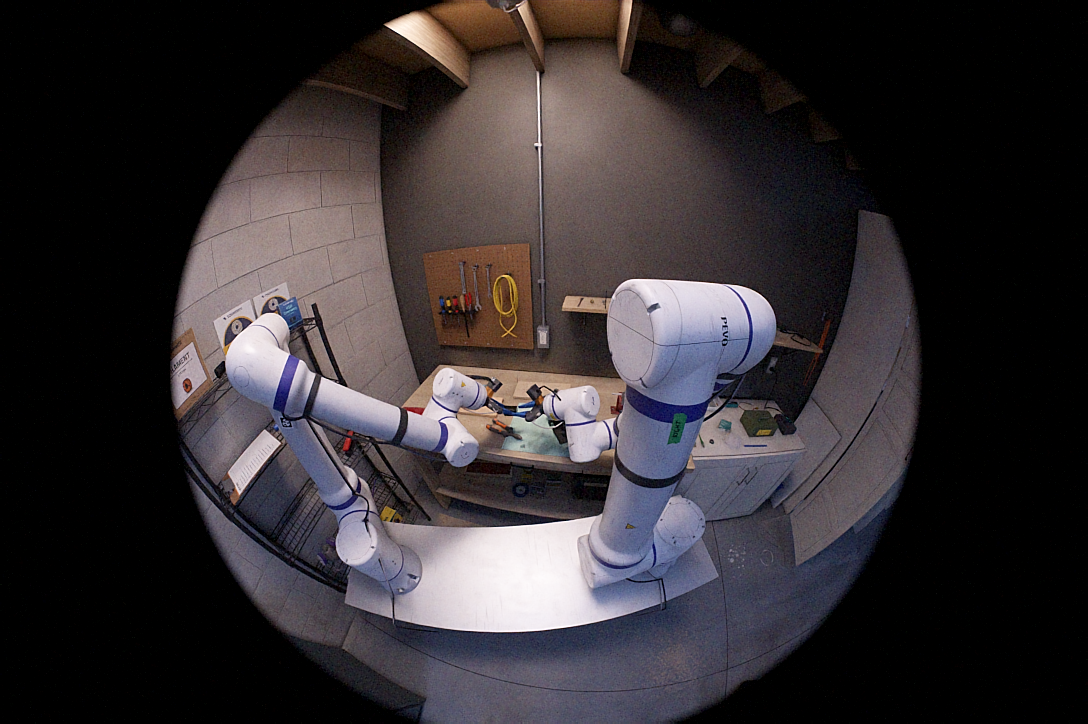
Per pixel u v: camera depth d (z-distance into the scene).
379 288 1.244
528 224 1.091
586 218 1.034
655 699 0.360
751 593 0.776
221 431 0.320
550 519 1.544
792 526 1.029
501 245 1.142
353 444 0.958
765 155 0.606
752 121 0.518
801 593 0.552
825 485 0.845
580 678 0.582
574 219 1.046
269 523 0.448
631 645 0.732
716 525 1.319
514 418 1.173
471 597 0.549
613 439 0.733
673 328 0.200
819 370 1.110
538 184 0.977
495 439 1.058
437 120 0.802
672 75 0.509
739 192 0.779
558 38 0.469
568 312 1.301
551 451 0.997
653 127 0.721
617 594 0.555
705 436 1.127
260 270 0.471
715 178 0.782
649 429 0.277
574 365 1.464
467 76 0.628
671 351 0.203
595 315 1.284
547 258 1.169
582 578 0.618
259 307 0.477
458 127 0.830
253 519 0.369
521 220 1.084
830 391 0.986
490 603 0.537
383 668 0.442
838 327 0.911
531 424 1.137
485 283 1.261
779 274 0.922
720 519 1.351
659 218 0.965
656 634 0.762
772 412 1.207
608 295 1.216
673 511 0.551
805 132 0.379
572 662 0.681
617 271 1.143
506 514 1.576
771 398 1.321
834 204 0.541
